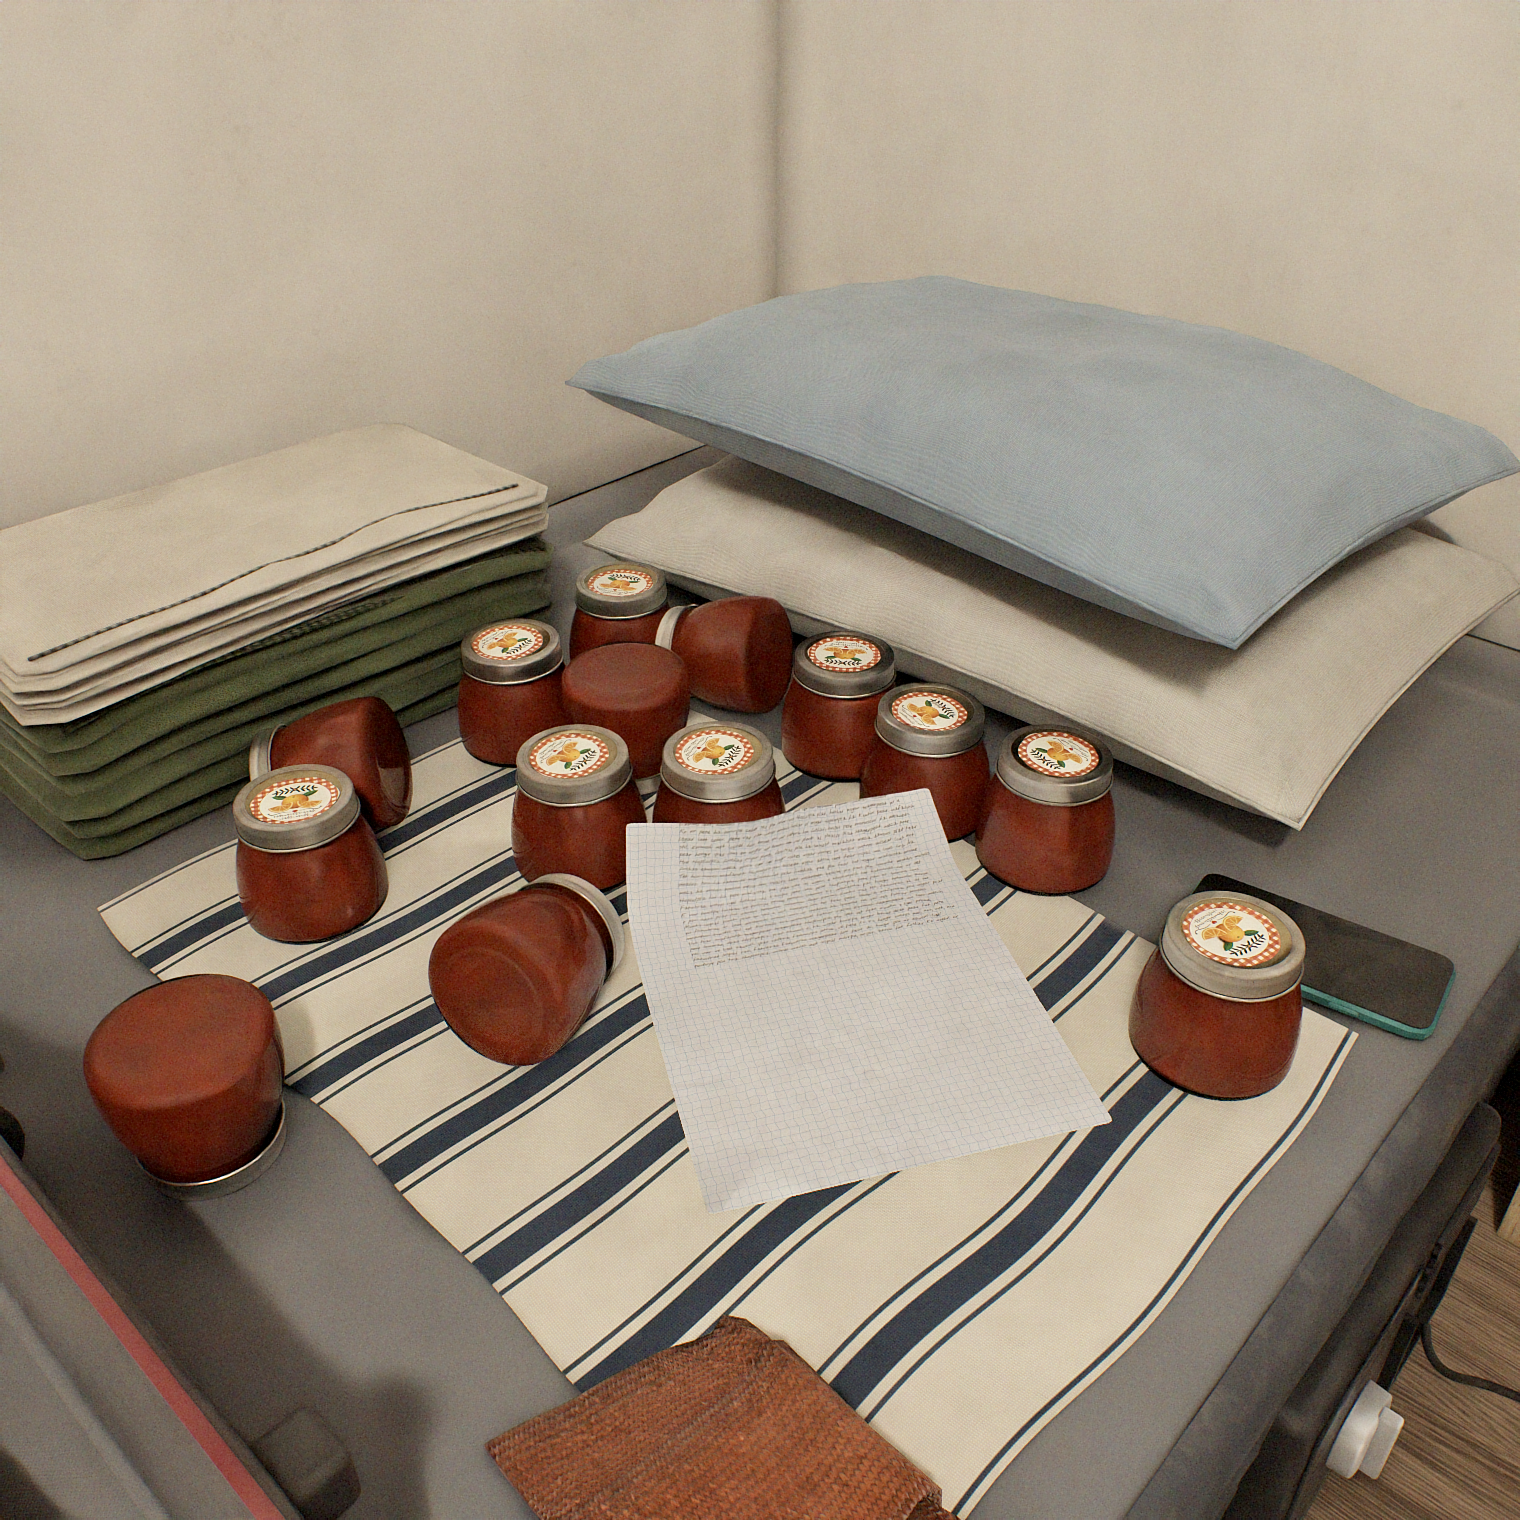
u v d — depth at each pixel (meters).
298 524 0.976
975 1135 0.702
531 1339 0.610
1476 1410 0.859
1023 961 0.811
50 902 0.861
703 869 0.845
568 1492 0.540
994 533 0.869
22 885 0.875
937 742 0.864
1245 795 0.847
